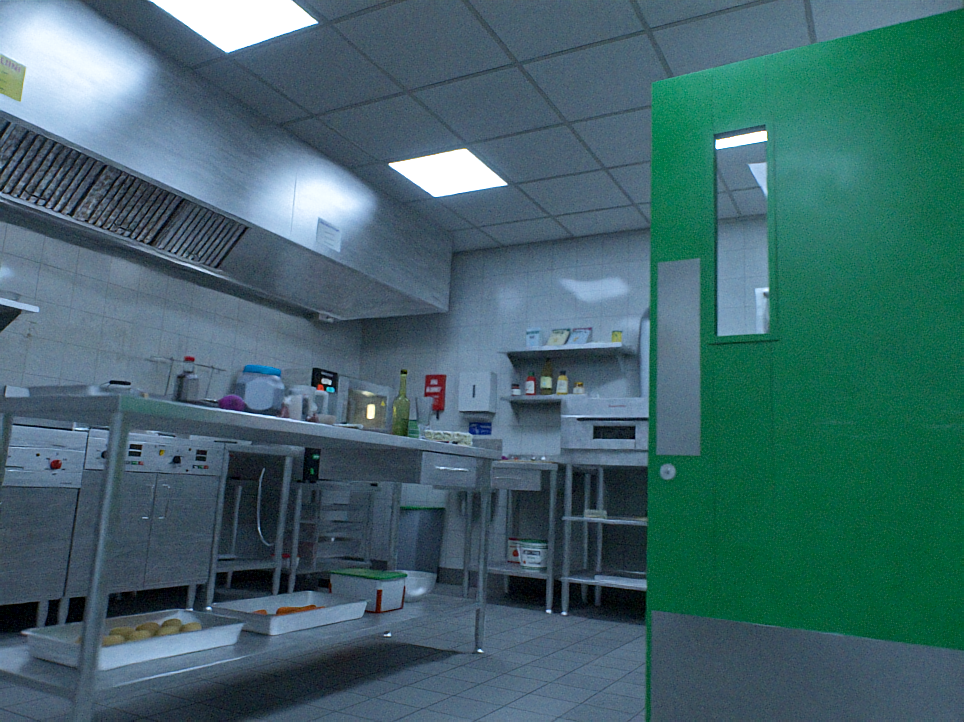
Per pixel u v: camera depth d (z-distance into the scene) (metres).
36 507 3.170
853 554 1.914
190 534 3.864
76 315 4.149
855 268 2.031
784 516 2.013
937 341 1.902
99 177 3.946
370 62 3.398
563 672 3.022
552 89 3.555
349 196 4.553
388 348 6.261
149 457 3.655
